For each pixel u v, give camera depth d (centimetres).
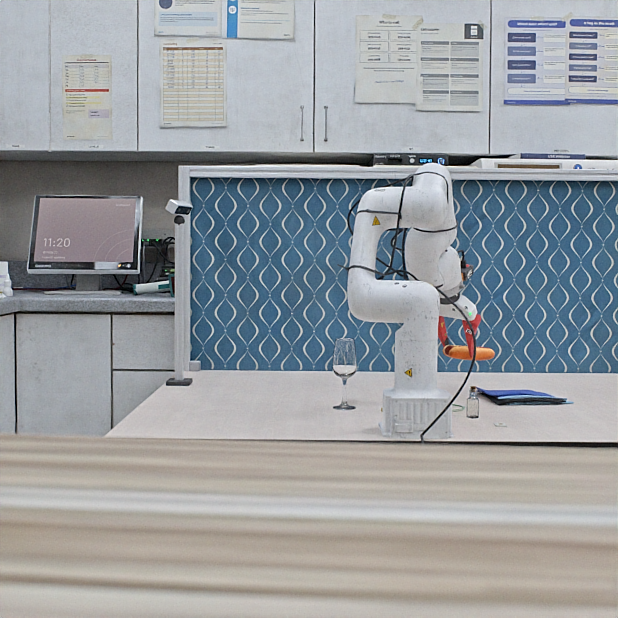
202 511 46.9
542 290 253.2
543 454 60.7
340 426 174.1
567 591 35.9
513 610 34.0
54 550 40.5
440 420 162.3
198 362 252.8
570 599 35.0
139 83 288.1
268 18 286.6
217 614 33.5
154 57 287.7
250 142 289.0
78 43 287.5
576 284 253.0
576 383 234.0
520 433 168.1
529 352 254.2
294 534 43.2
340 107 288.3
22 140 289.1
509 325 253.9
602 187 251.5
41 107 288.6
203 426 173.0
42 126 288.9
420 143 288.9
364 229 173.5
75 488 51.2
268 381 234.3
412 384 166.0
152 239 311.0
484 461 58.6
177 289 225.8
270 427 172.6
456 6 286.6
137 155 302.1
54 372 264.3
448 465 57.5
